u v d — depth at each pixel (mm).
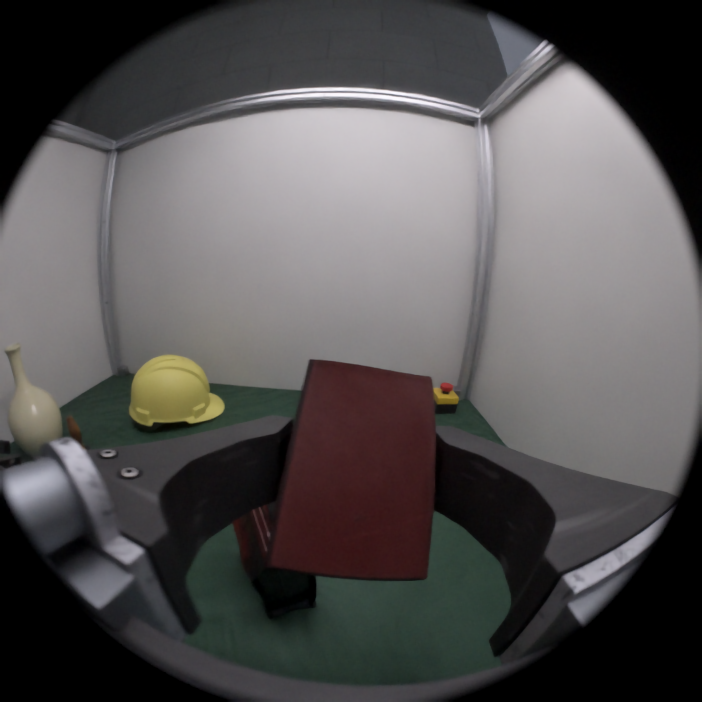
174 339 808
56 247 461
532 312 496
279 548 60
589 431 300
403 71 606
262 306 769
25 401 278
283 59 594
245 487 68
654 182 119
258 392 817
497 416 624
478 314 721
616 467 220
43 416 314
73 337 601
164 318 785
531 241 477
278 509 67
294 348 808
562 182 330
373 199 668
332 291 753
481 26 430
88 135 391
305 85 646
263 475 74
